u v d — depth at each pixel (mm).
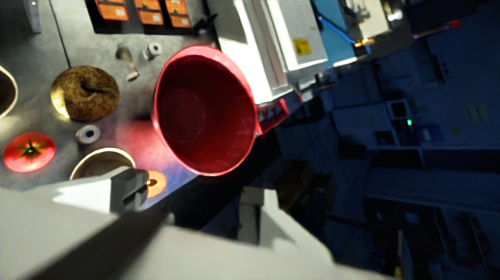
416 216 3464
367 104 3217
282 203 1793
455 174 3658
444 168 6851
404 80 3193
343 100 3424
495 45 2519
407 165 4549
